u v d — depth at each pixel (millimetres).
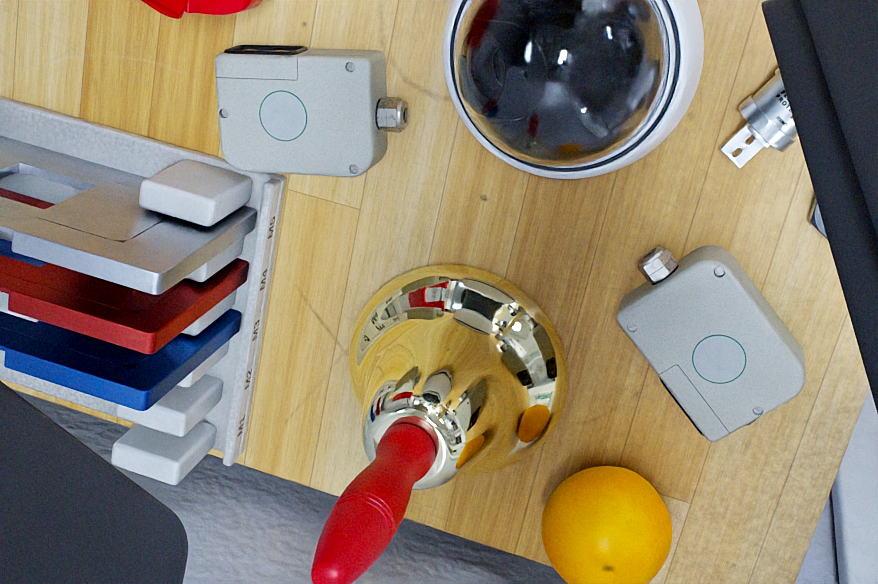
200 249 562
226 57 583
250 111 589
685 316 564
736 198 566
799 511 609
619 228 586
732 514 620
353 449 668
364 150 580
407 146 601
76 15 626
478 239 607
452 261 615
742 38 541
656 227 580
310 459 678
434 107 590
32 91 648
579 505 581
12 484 89
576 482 594
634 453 623
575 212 589
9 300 552
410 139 599
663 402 610
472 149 592
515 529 658
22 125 647
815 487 603
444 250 614
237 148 597
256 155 596
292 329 653
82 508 95
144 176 637
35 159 628
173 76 622
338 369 654
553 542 588
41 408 746
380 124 580
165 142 634
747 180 561
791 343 567
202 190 585
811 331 577
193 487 699
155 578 100
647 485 594
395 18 581
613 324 603
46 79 643
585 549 572
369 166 583
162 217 588
